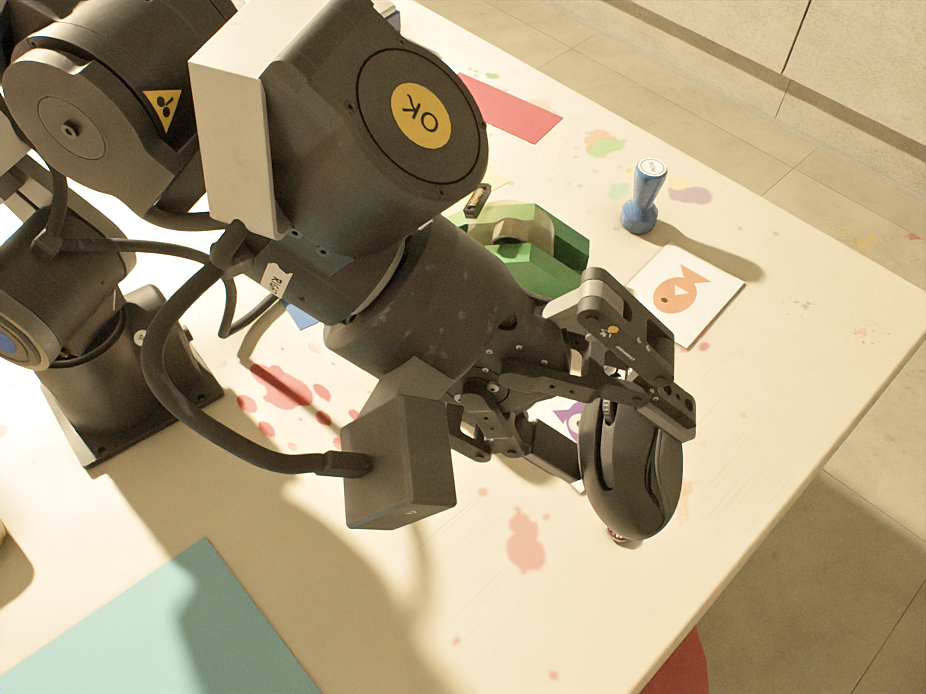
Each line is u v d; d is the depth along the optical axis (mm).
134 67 256
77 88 250
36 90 259
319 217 265
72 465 510
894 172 1590
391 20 784
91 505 493
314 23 240
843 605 1077
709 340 587
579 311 317
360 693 431
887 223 1542
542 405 546
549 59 1847
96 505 493
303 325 583
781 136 1697
